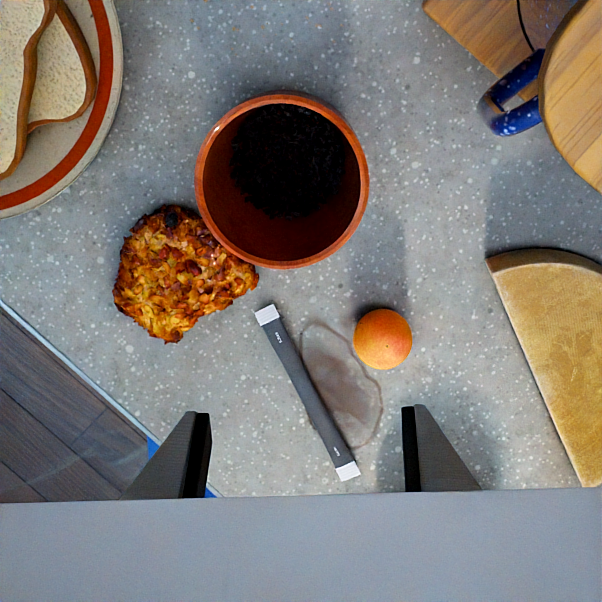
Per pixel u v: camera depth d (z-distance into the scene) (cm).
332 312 69.8
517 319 66.4
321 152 65.3
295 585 12.6
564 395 67.6
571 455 68.8
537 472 72.3
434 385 70.9
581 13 34.6
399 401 71.3
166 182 67.9
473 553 12.8
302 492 73.3
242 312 70.0
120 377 71.5
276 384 71.3
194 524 13.5
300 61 65.6
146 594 12.6
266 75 65.9
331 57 65.5
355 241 68.5
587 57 34.9
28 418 173.4
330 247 61.1
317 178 65.0
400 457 72.4
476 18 63.0
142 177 67.8
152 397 71.8
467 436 71.8
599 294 65.9
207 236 67.0
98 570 12.9
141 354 71.0
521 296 66.0
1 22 60.9
